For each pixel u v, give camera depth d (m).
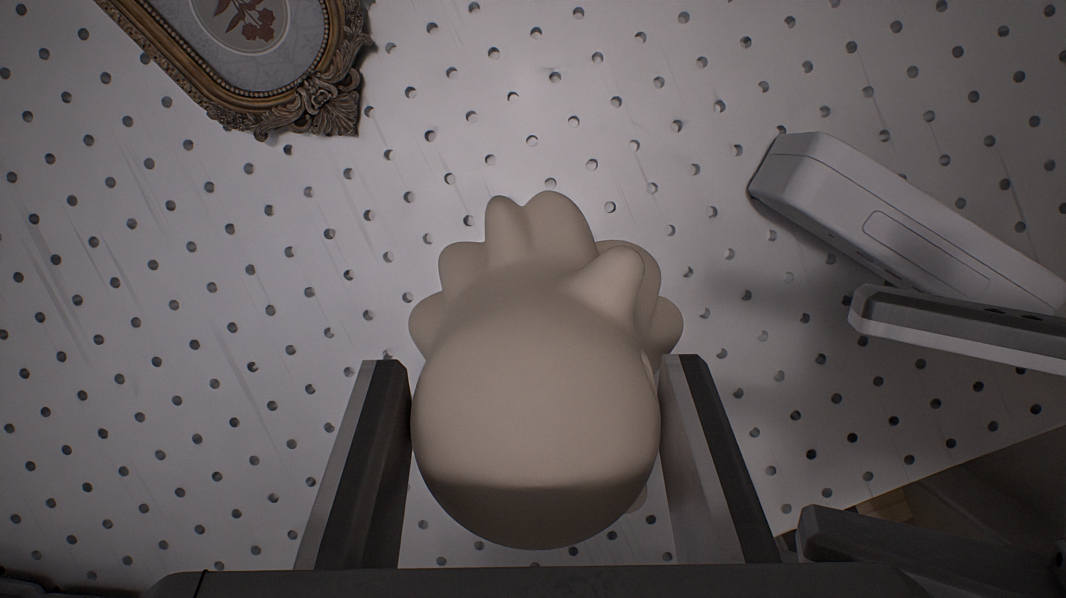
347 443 0.129
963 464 1.141
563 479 0.131
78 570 0.453
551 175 0.410
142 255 0.423
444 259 0.193
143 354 0.432
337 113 0.396
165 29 0.374
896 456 0.429
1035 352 0.140
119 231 0.421
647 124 0.405
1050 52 0.394
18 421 0.440
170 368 0.432
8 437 0.441
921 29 0.394
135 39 0.369
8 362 0.434
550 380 0.132
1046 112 0.399
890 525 0.171
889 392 0.423
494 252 0.179
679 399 0.138
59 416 0.439
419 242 0.418
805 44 0.397
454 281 0.182
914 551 0.159
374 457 0.126
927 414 0.425
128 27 0.366
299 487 0.441
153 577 0.452
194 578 0.092
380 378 0.146
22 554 0.452
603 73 0.402
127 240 0.422
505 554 0.444
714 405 0.136
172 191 0.417
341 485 0.120
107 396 0.436
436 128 0.408
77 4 0.404
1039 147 0.401
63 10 0.404
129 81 0.409
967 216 0.408
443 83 0.405
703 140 0.405
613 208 0.424
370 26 0.401
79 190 0.419
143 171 0.416
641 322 0.177
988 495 1.024
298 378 0.431
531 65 0.402
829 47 0.397
